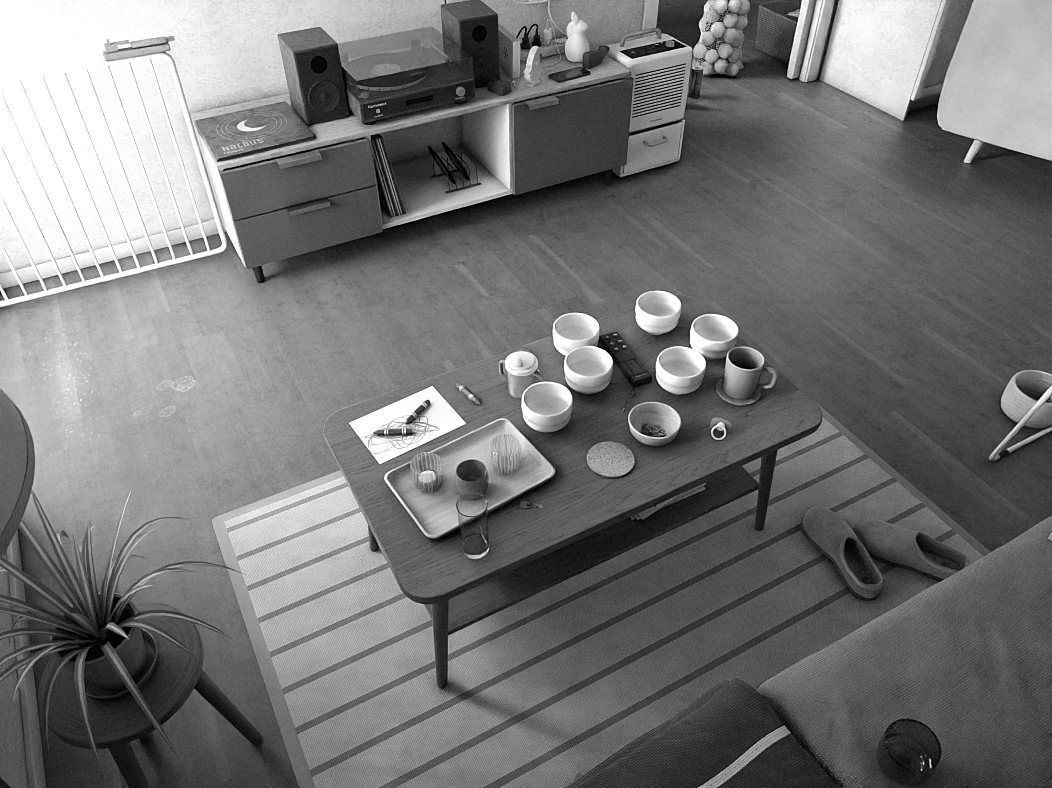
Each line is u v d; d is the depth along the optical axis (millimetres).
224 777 1668
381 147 2846
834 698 1335
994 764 1255
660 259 3038
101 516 2162
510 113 2976
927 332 2717
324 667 1839
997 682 1357
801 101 4053
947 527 2120
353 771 1671
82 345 2681
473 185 3200
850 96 4094
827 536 2032
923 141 3731
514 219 3248
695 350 1852
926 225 3205
